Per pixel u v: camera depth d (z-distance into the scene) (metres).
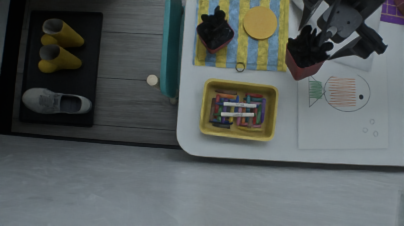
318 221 0.289
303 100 0.744
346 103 0.745
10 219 0.226
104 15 1.286
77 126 1.236
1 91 1.184
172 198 0.355
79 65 1.231
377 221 0.292
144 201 0.330
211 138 0.741
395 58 0.752
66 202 0.295
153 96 1.268
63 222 0.236
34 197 0.300
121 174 0.495
